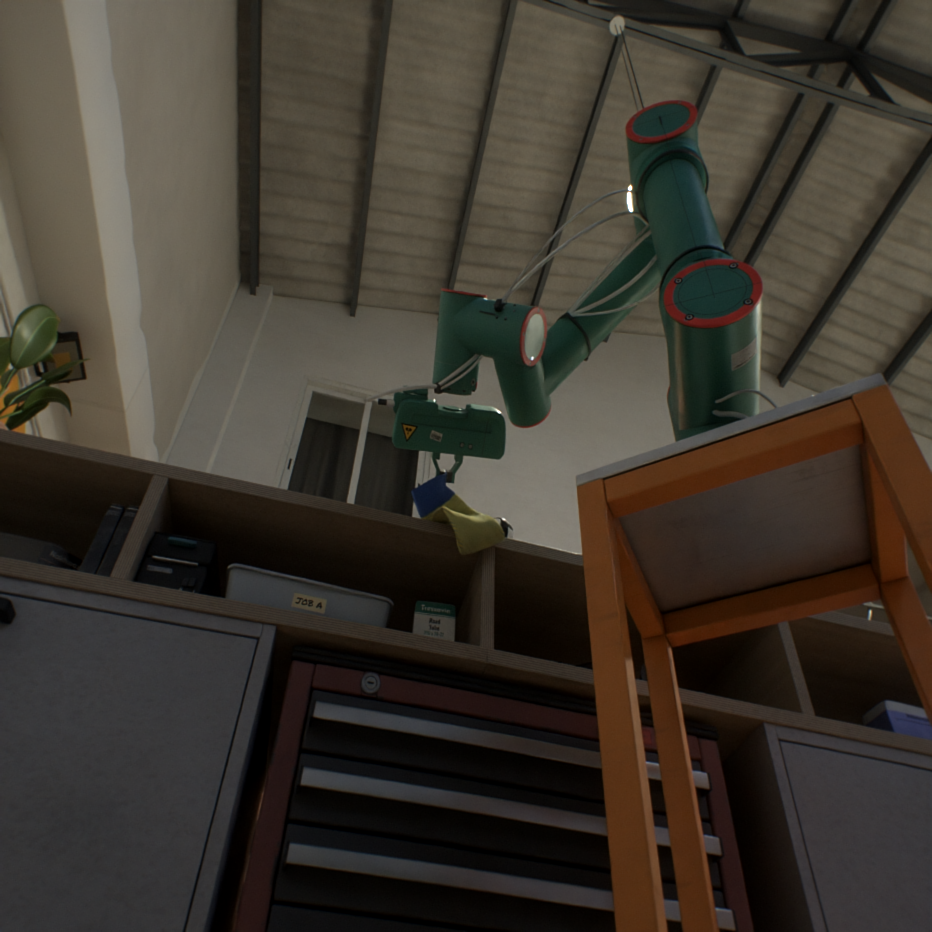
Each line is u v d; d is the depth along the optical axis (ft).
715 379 2.874
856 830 3.327
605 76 18.429
